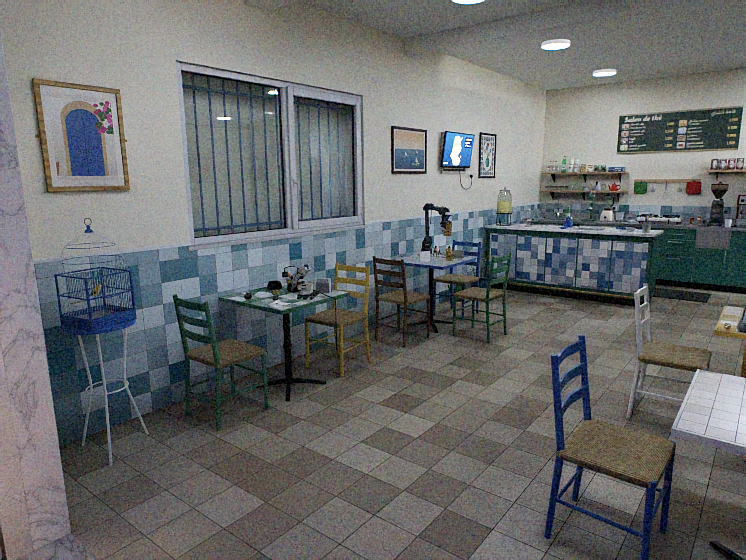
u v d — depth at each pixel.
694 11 4.607
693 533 2.327
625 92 7.978
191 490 2.686
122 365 3.403
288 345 3.942
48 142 2.905
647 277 6.219
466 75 6.536
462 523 2.409
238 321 4.118
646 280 6.231
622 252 6.342
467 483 2.724
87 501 2.602
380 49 5.137
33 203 2.891
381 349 4.875
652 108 7.789
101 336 3.273
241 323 4.144
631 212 8.195
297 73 4.317
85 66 3.024
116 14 3.128
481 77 6.855
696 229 7.186
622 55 6.257
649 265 6.185
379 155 5.314
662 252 7.485
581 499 2.580
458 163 6.504
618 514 2.463
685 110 7.521
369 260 5.377
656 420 3.406
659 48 5.931
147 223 3.430
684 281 7.371
